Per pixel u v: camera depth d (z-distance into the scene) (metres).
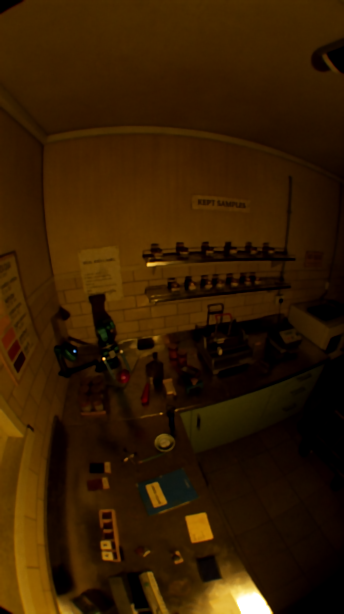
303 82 0.339
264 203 1.357
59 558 0.230
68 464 0.654
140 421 0.939
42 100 0.386
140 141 0.947
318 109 0.488
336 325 1.464
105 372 1.226
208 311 1.615
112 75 0.370
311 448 1.183
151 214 1.182
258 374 1.260
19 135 0.484
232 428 1.347
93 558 0.283
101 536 0.369
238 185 1.245
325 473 1.115
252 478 1.229
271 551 0.616
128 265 1.275
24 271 0.755
